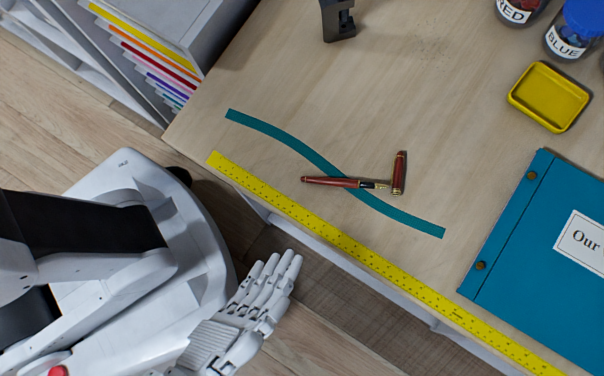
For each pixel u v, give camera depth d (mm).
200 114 750
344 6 677
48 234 807
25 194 813
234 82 757
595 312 653
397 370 1515
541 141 712
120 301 1116
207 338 541
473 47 747
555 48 709
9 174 1714
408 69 746
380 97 739
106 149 1712
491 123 722
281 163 728
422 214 701
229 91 755
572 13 650
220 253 1291
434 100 734
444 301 675
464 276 676
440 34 754
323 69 753
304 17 773
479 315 670
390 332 1538
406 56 750
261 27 773
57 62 1789
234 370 481
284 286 563
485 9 758
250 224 1631
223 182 1665
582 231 673
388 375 1514
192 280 1239
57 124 1741
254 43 769
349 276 1579
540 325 653
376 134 728
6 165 1721
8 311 1153
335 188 716
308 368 1531
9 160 1724
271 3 781
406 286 682
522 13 705
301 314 1564
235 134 741
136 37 996
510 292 662
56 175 1703
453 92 734
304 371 1530
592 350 644
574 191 684
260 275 605
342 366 1526
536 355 655
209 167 733
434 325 1441
